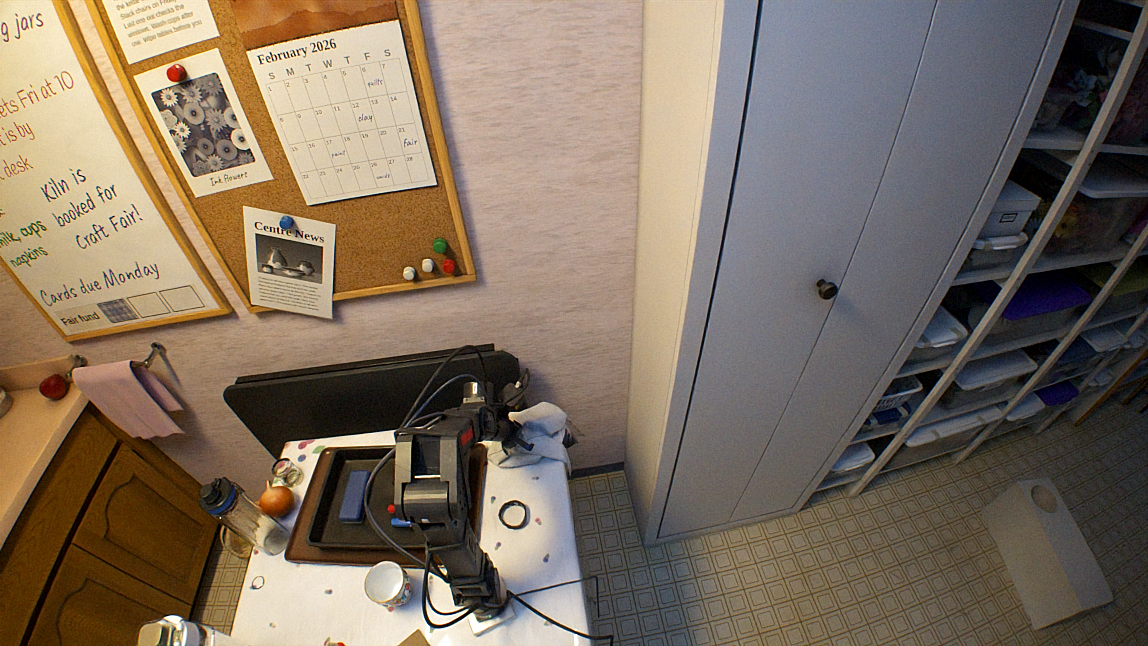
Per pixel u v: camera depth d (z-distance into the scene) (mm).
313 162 780
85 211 731
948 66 509
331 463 968
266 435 1200
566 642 726
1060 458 1582
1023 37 481
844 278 760
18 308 845
